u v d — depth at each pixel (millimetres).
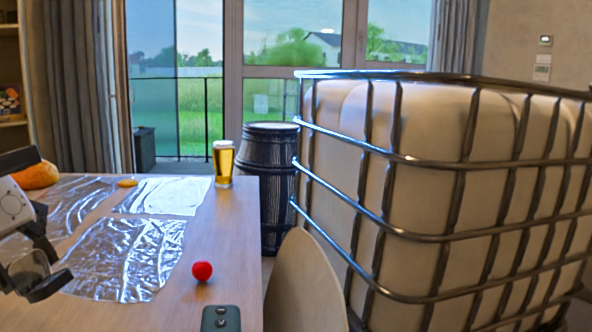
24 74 2040
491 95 901
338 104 1277
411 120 891
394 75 870
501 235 988
